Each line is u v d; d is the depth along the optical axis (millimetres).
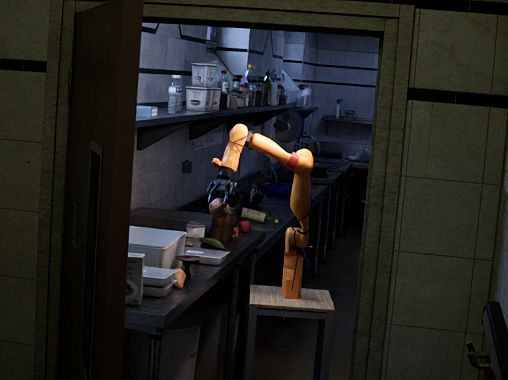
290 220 6660
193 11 2451
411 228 2401
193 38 6295
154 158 5674
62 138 2563
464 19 2318
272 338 6790
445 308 2405
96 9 2095
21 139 2593
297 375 5968
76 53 2470
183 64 6113
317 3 2377
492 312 1577
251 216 6405
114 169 1753
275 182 8259
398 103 2363
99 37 2019
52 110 2553
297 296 4284
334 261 9899
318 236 9006
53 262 2608
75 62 2484
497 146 2335
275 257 9885
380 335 2436
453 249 2384
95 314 1917
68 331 2419
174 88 5021
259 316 7394
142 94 5313
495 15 2301
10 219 2625
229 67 8212
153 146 5629
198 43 6441
